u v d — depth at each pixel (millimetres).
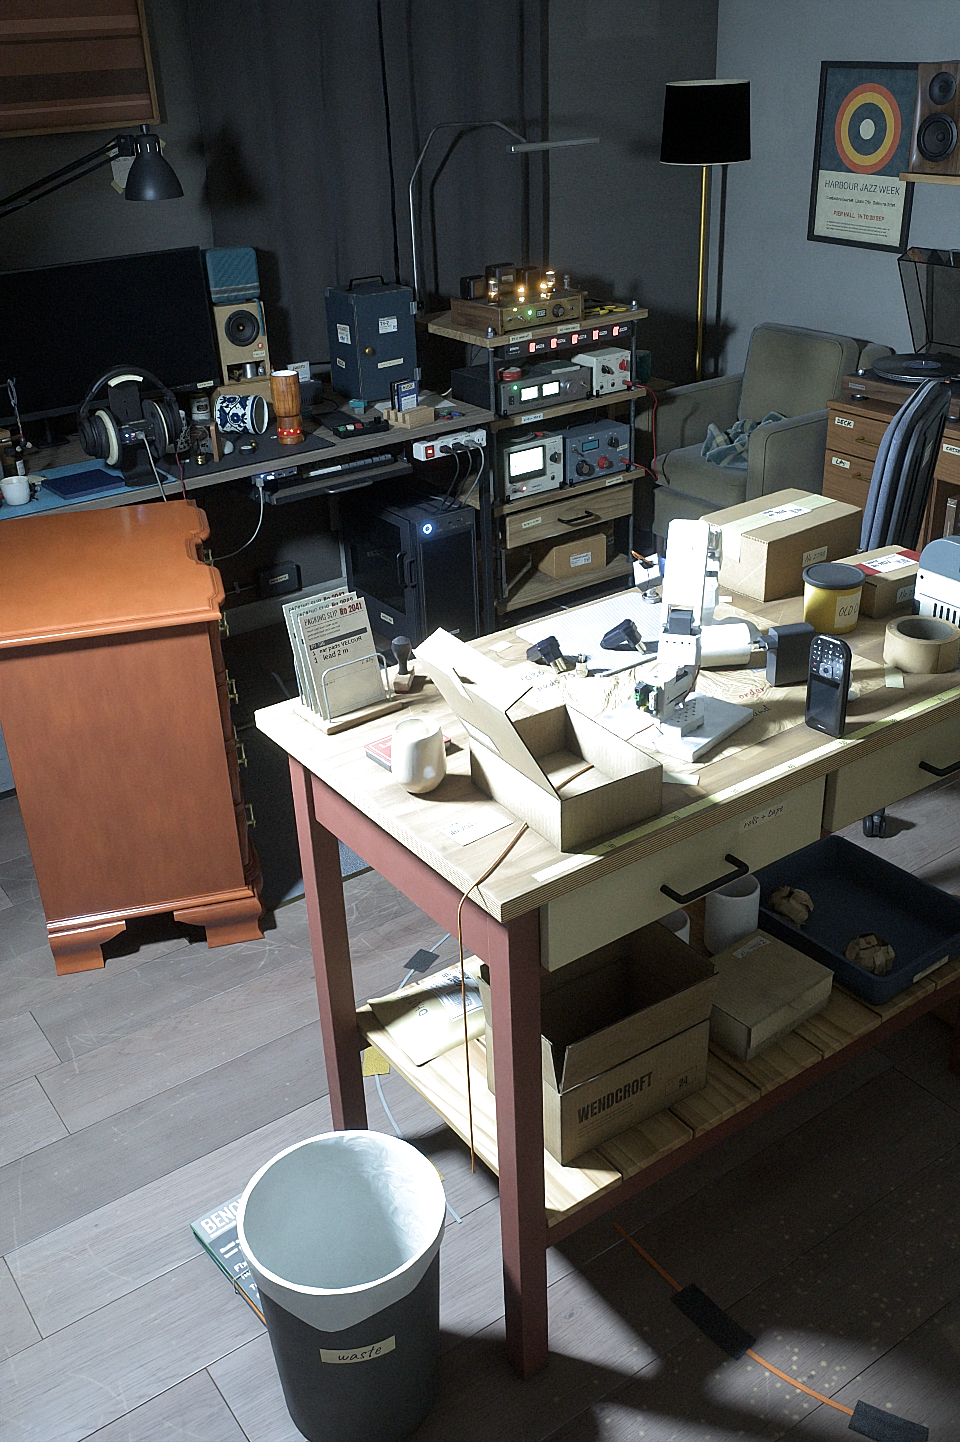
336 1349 1698
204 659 2566
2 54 3260
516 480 4026
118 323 3455
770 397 4435
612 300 4701
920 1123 2314
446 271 4231
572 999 2046
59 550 2816
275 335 3913
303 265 3931
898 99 4051
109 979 2753
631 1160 1883
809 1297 2011
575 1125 1858
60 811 2630
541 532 4146
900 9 3965
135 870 2731
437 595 3958
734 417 4624
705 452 4338
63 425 3738
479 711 1519
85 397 3468
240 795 2792
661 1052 1906
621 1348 1947
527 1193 1742
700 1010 1913
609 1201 1875
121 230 3638
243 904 2807
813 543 2206
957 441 3707
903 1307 1990
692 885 1678
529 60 4137
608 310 4020
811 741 1765
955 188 3991
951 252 3846
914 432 2503
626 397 4148
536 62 4144
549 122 4293
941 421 2715
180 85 3590
